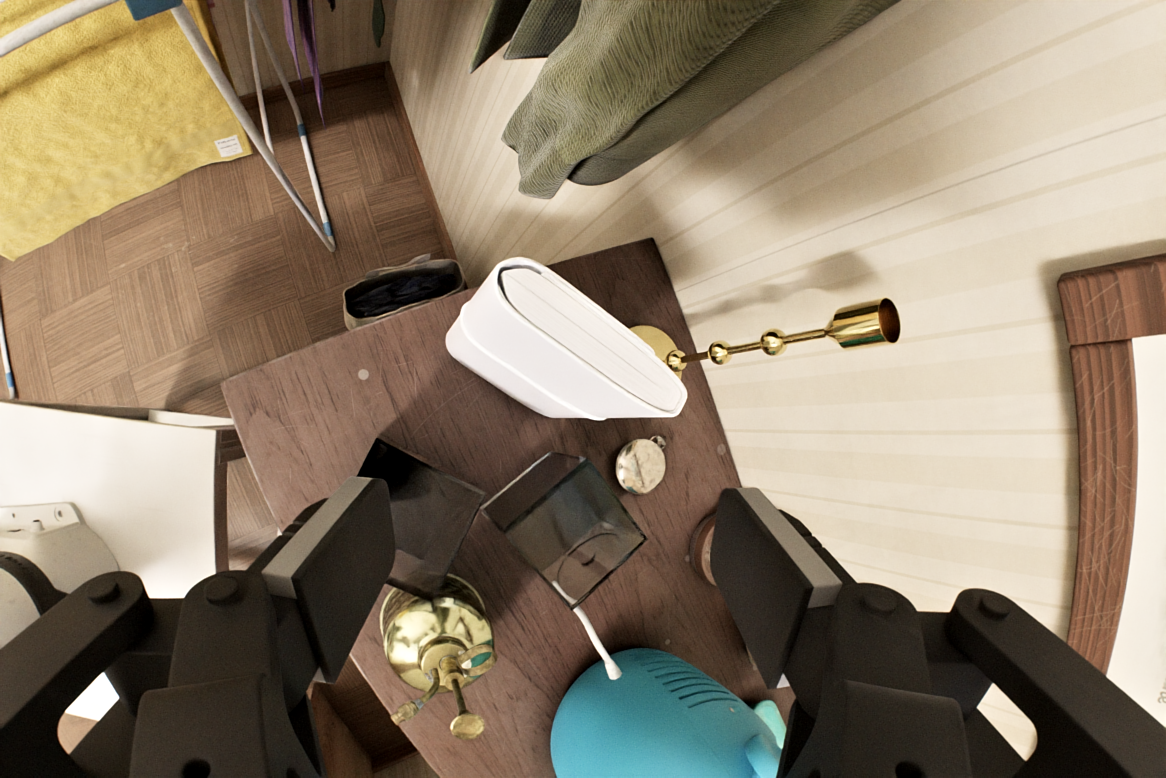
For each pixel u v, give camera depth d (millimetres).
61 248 692
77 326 720
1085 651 157
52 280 682
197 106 426
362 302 794
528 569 364
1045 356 177
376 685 304
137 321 798
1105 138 111
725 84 196
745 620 75
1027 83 132
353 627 68
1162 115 82
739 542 82
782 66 191
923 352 248
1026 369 190
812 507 385
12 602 175
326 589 60
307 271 989
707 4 123
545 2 208
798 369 348
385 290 799
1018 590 218
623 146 262
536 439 375
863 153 231
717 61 174
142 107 362
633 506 408
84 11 146
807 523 397
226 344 899
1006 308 191
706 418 447
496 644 348
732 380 423
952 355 230
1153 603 123
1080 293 139
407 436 333
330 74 959
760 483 439
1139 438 130
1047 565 196
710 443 448
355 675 958
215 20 599
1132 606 135
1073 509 177
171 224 837
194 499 385
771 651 64
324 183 1010
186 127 451
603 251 412
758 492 88
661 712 277
